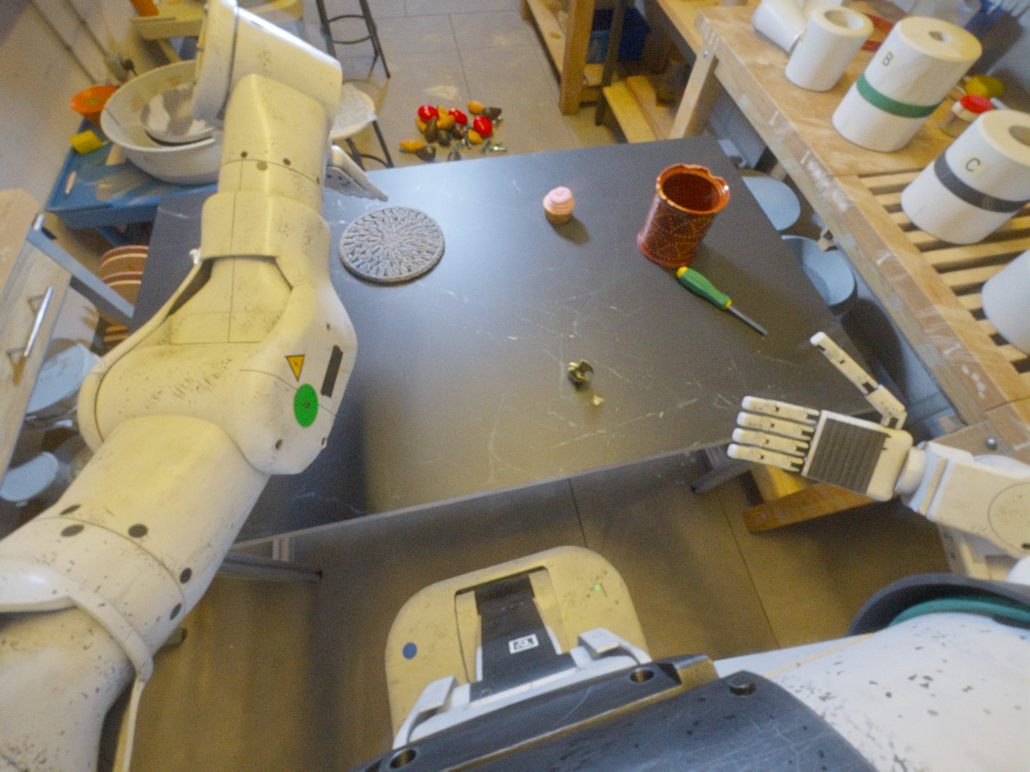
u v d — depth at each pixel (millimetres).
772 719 84
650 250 824
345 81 2343
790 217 1346
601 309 779
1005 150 616
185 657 1117
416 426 663
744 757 78
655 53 2294
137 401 252
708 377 722
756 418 495
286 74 334
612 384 709
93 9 1686
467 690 449
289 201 319
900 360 1328
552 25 2392
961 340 638
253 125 320
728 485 1384
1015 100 957
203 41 317
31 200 867
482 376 707
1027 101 937
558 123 2234
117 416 252
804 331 774
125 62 1740
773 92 925
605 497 1353
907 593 130
